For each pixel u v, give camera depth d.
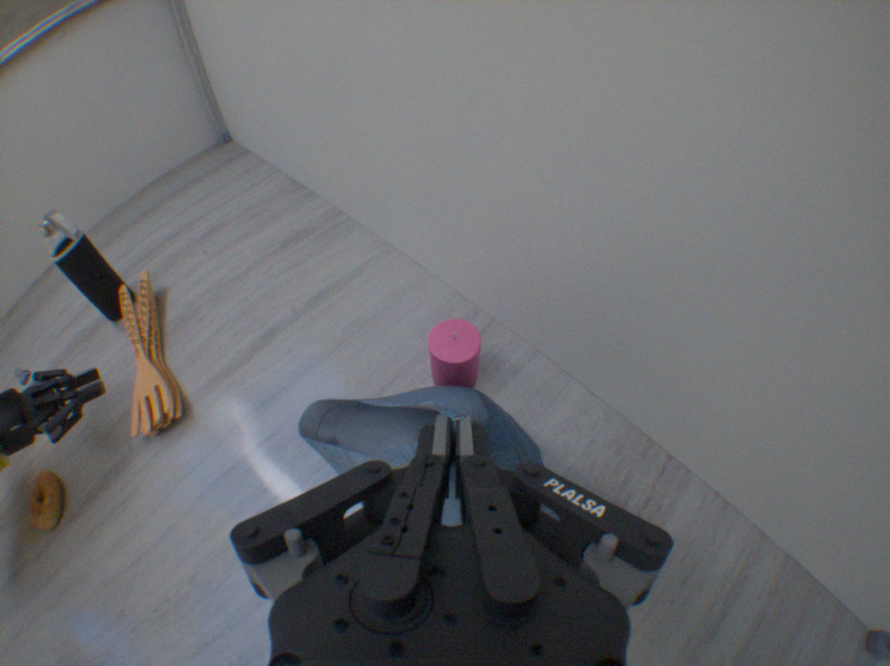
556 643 0.050
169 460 0.320
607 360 0.312
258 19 0.340
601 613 0.056
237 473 0.318
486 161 0.270
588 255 0.256
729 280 0.173
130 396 0.368
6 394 0.188
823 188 0.096
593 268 0.260
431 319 0.426
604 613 0.055
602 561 0.077
